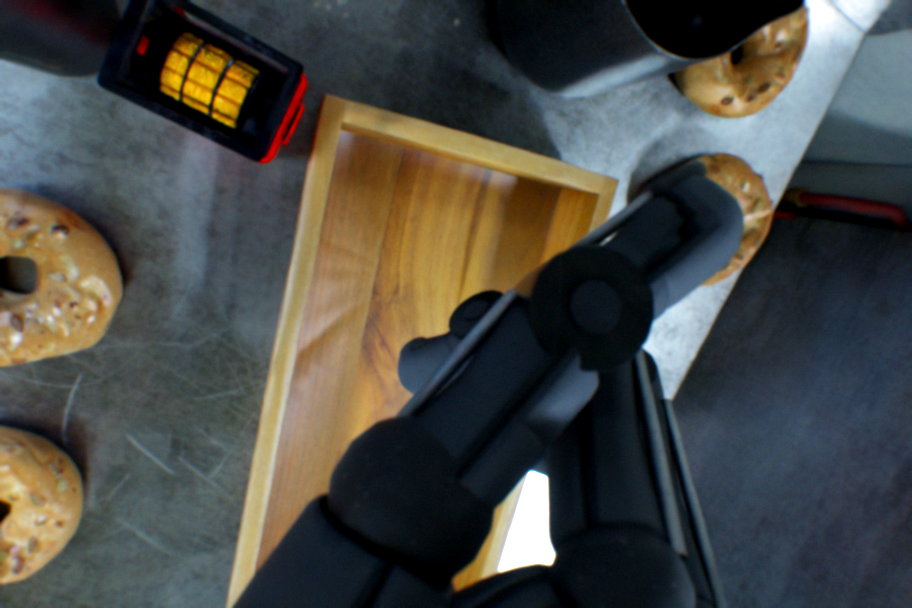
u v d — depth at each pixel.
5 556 0.254
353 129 0.249
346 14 0.257
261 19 0.247
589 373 0.057
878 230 0.617
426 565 0.051
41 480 0.251
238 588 0.267
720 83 0.294
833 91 0.351
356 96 0.269
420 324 0.300
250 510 0.257
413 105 0.278
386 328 0.295
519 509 0.372
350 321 0.288
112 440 0.281
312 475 0.307
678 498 0.074
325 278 0.278
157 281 0.266
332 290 0.281
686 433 0.756
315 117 0.266
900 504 0.506
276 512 0.307
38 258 0.226
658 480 0.060
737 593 0.612
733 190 0.316
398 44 0.267
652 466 0.062
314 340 0.286
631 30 0.187
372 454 0.054
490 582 0.053
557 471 0.061
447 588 0.057
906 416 0.527
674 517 0.056
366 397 0.303
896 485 0.514
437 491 0.052
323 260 0.276
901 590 0.481
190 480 0.299
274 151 0.204
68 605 0.298
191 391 0.286
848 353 0.599
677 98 0.320
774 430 0.644
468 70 0.281
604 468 0.059
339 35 0.259
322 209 0.228
